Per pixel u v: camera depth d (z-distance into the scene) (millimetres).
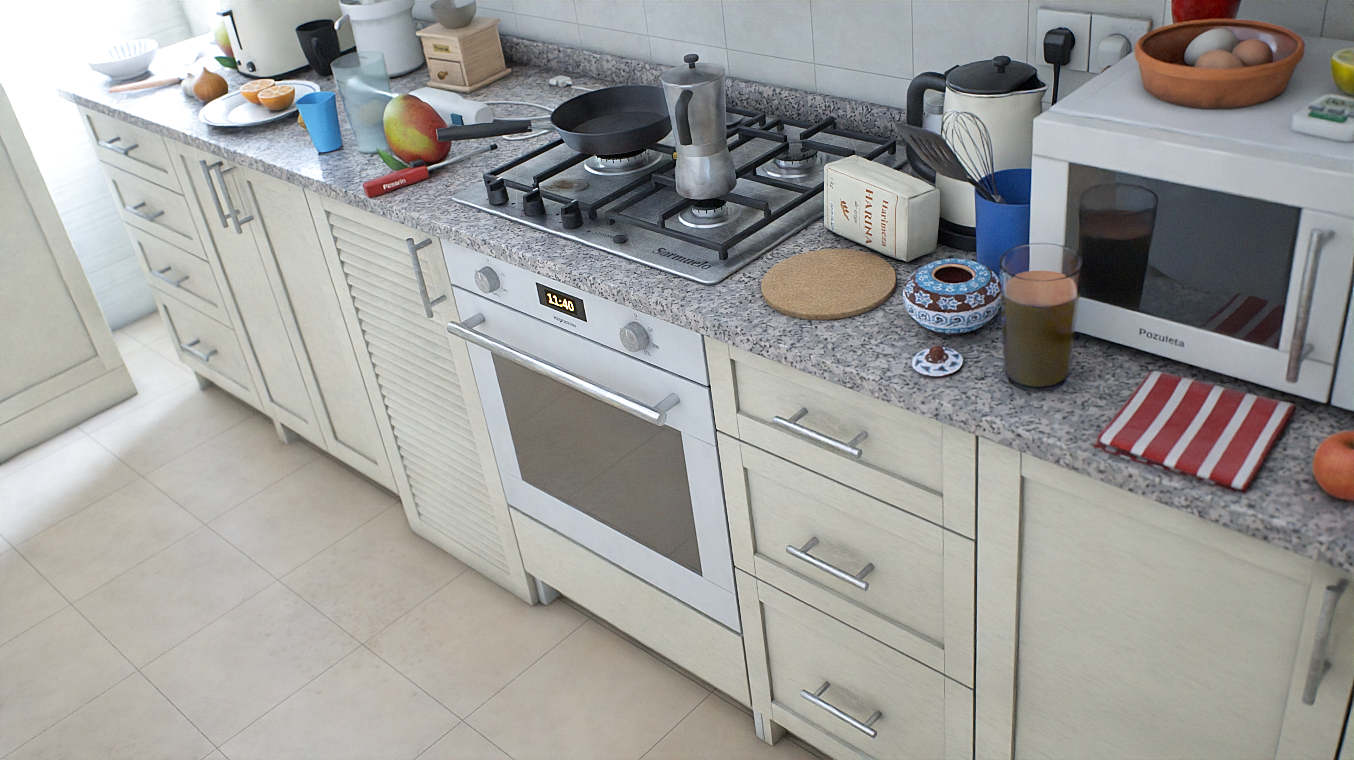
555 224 1890
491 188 1968
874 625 1722
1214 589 1288
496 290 2001
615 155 2035
